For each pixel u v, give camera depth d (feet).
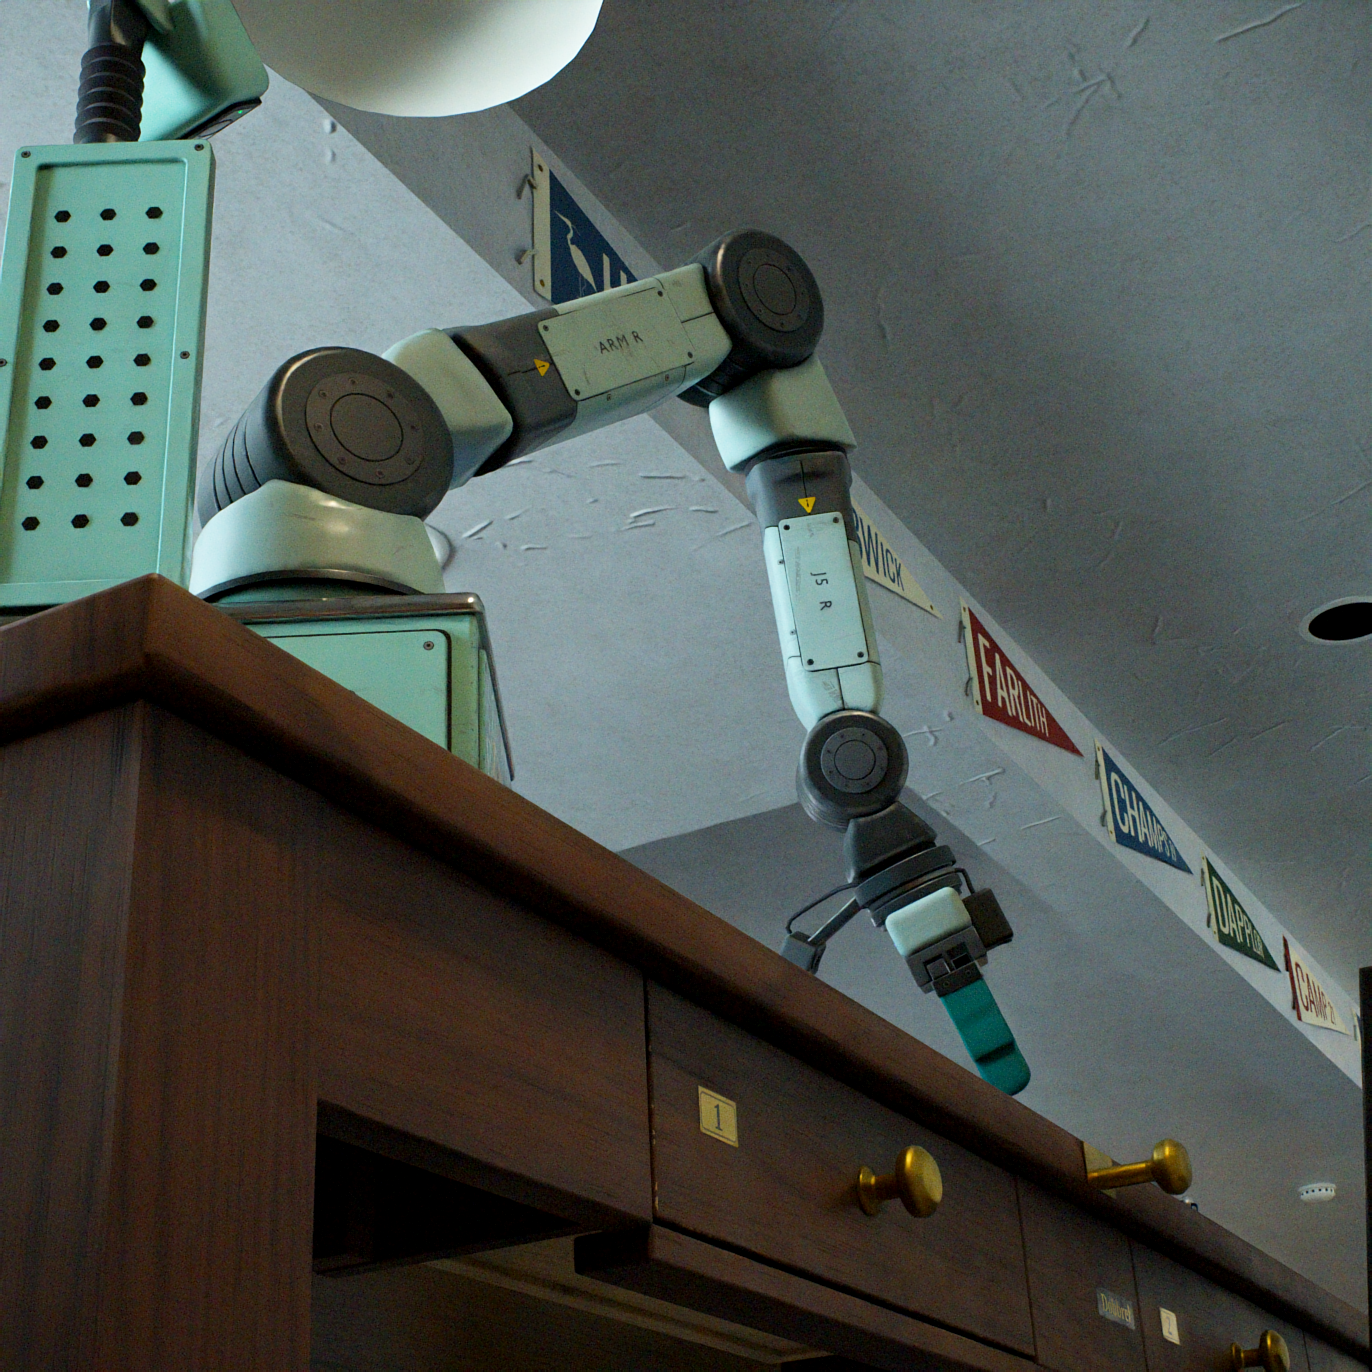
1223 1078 21.685
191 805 1.982
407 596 3.580
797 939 4.703
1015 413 10.997
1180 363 10.681
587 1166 2.446
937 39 8.621
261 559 3.763
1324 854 16.509
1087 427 11.144
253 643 2.064
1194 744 14.632
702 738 12.084
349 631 3.559
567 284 8.856
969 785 12.831
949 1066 3.381
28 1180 1.808
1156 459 11.447
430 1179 2.677
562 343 4.406
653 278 4.650
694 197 9.396
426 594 3.583
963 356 10.538
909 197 9.467
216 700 2.001
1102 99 8.976
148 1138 1.818
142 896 1.890
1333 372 10.815
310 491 3.820
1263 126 9.173
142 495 3.675
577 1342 4.648
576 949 2.552
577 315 4.455
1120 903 14.681
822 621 4.717
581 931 2.568
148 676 1.949
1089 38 8.659
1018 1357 3.464
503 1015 2.374
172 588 1.976
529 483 9.680
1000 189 9.450
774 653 11.231
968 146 9.192
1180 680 13.768
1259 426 11.216
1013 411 10.981
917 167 9.295
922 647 11.641
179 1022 1.890
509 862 2.381
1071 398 10.903
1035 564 12.368
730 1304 2.774
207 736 2.029
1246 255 9.947
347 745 2.158
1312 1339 5.141
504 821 2.387
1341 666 13.706
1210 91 8.966
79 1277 1.741
